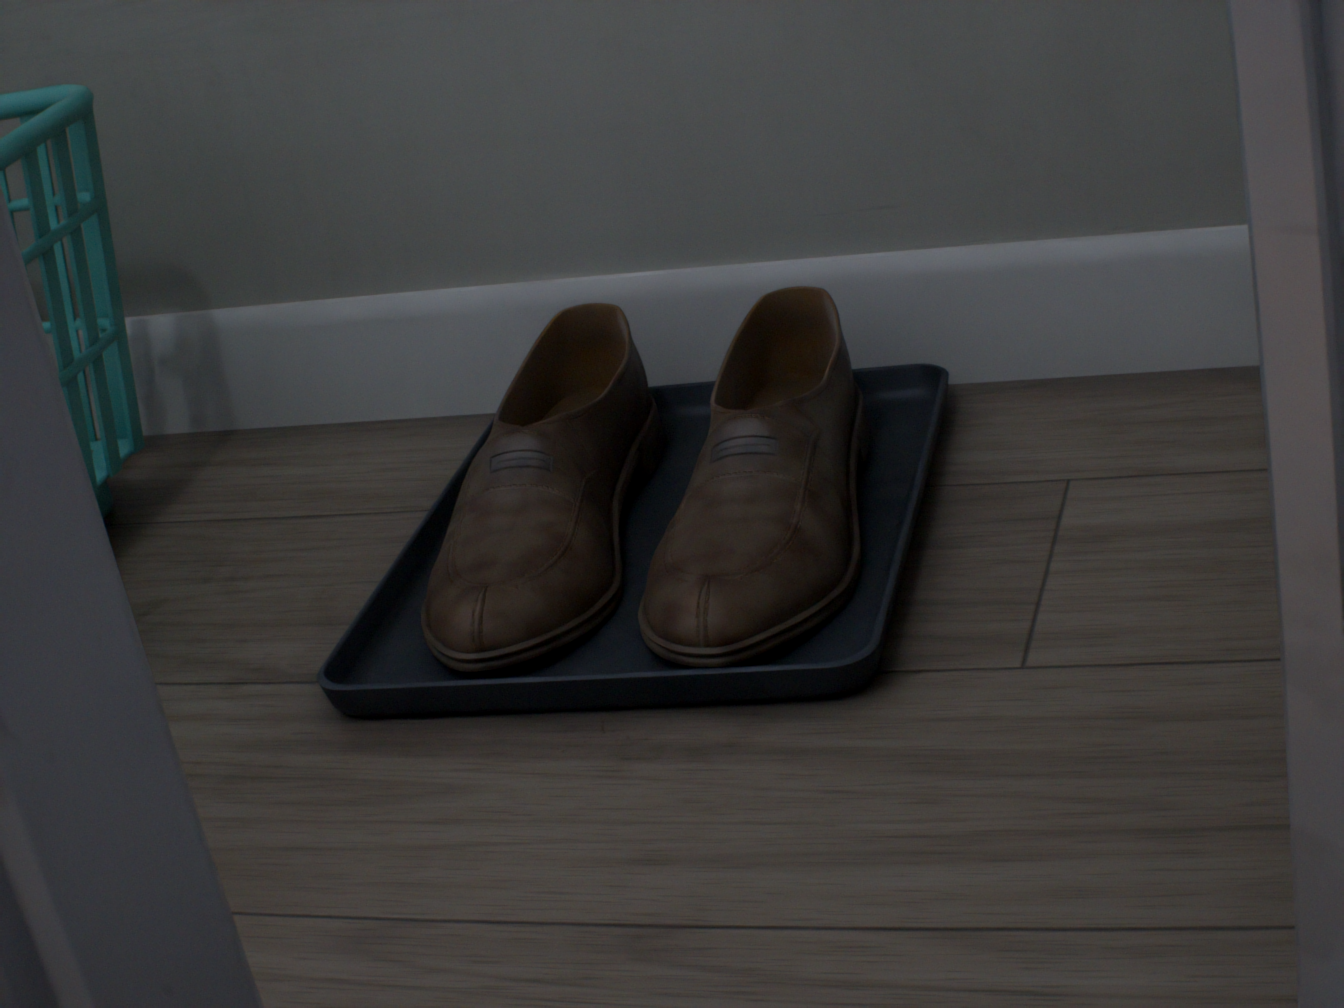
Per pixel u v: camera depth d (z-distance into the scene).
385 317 1.378
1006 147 1.231
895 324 1.284
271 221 1.384
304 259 1.389
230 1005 0.154
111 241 1.306
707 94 1.267
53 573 0.138
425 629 1.086
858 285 1.280
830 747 0.949
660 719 0.998
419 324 1.373
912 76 1.228
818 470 1.086
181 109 1.366
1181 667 0.952
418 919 0.885
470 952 0.858
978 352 1.277
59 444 0.137
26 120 1.298
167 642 1.168
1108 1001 0.756
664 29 1.256
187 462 1.408
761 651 1.010
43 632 0.137
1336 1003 0.473
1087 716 0.931
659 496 1.213
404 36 1.303
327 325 1.392
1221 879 0.807
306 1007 0.842
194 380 1.438
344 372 1.403
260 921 0.904
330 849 0.947
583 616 1.069
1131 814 0.858
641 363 1.252
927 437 1.173
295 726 1.056
